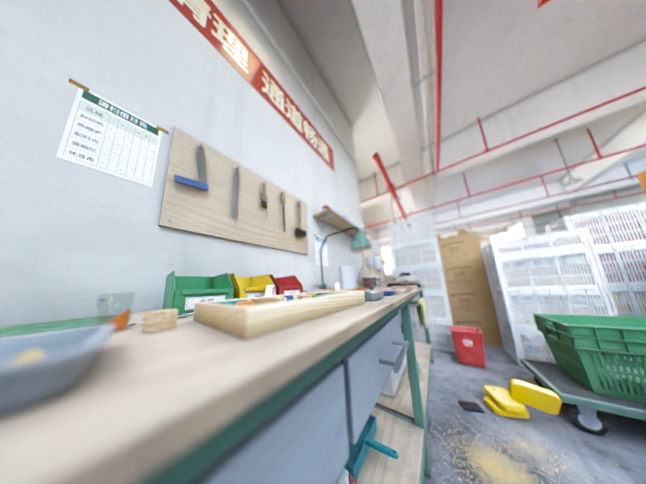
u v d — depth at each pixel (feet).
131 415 0.215
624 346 2.404
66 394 0.269
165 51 2.337
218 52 3.058
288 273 3.733
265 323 0.582
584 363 2.647
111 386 0.289
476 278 6.615
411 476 1.652
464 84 7.636
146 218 1.943
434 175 10.126
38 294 1.328
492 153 9.302
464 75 7.286
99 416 0.215
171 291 1.395
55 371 0.251
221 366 0.349
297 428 0.470
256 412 0.393
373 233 27.777
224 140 2.913
